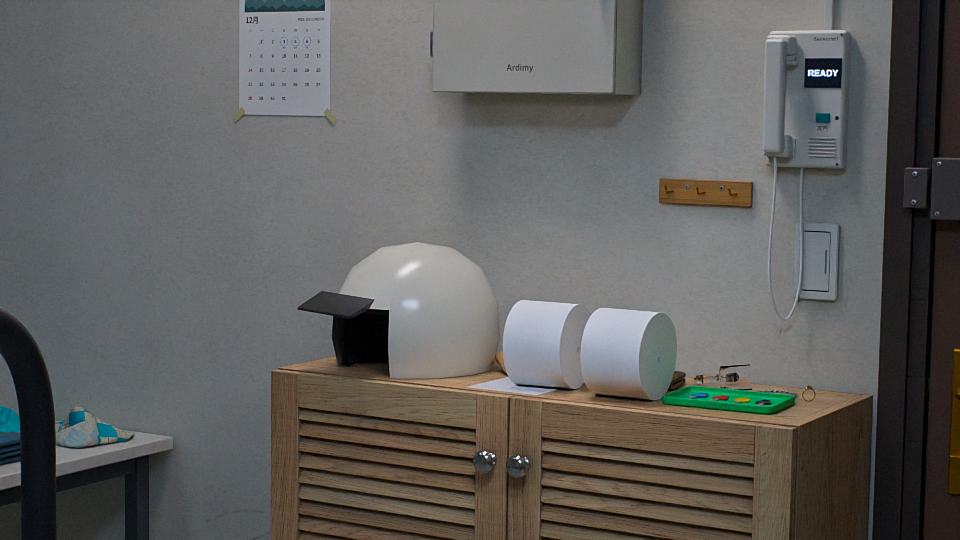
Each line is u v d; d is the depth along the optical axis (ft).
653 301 9.310
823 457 8.095
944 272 8.486
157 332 11.145
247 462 10.840
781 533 7.799
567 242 9.554
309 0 10.327
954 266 8.459
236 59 10.649
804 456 7.870
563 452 8.360
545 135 9.575
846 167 8.703
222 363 10.885
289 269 10.558
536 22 9.165
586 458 8.329
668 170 9.208
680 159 9.167
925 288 8.516
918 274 8.527
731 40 8.969
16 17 11.581
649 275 9.311
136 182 11.142
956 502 8.540
